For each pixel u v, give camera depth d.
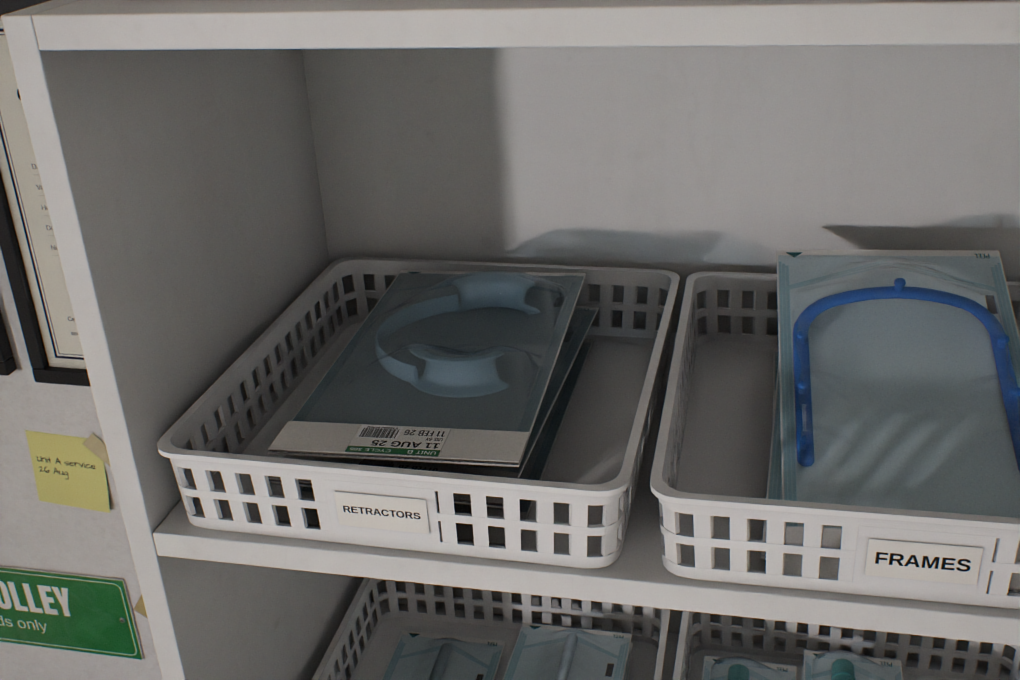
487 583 0.584
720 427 0.688
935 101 0.707
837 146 0.733
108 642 1.113
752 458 0.655
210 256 0.672
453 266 0.813
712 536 0.542
